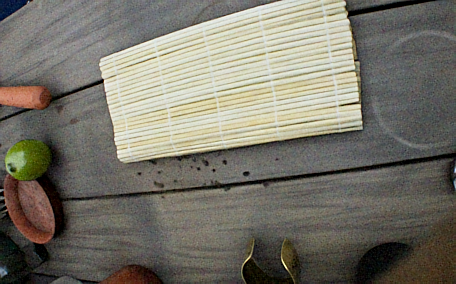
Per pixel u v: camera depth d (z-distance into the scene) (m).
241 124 0.245
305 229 0.261
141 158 0.285
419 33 0.197
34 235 0.366
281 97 0.232
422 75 0.204
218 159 0.271
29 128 0.343
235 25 0.227
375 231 0.242
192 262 0.308
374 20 0.206
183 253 0.309
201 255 0.302
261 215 0.271
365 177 0.235
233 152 0.265
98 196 0.343
